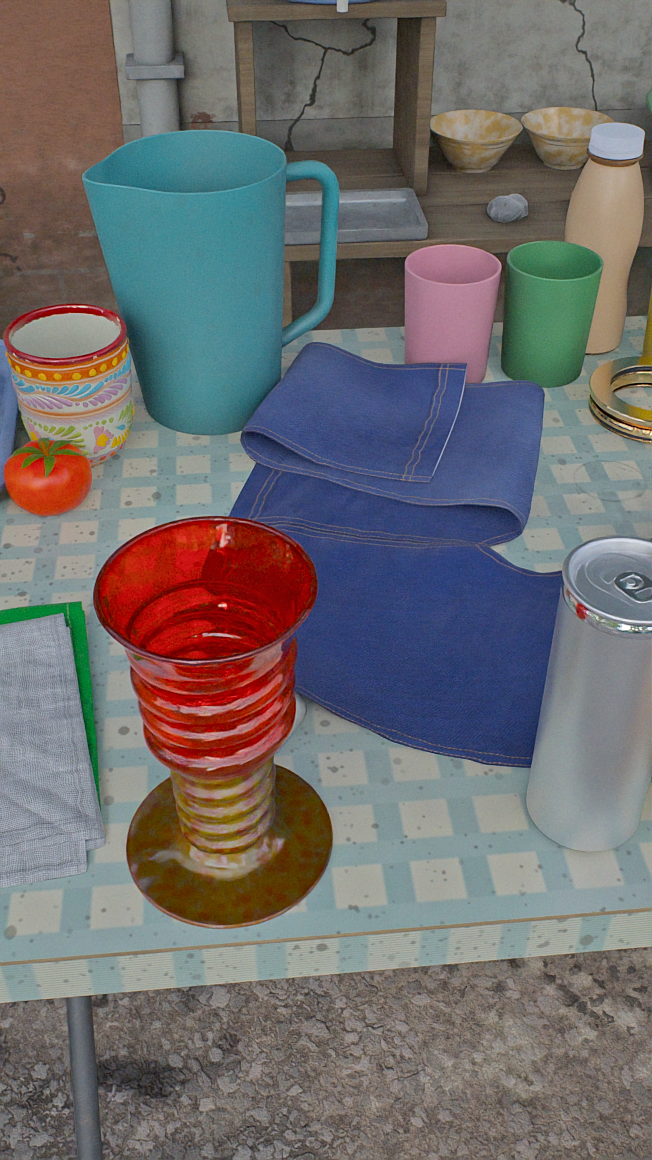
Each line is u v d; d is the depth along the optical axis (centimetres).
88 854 57.2
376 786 60.5
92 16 196.8
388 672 66.8
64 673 65.3
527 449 81.7
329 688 64.9
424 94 182.4
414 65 183.4
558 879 56.0
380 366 92.1
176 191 86.0
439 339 88.8
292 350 97.4
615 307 94.4
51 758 60.3
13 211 216.6
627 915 54.7
